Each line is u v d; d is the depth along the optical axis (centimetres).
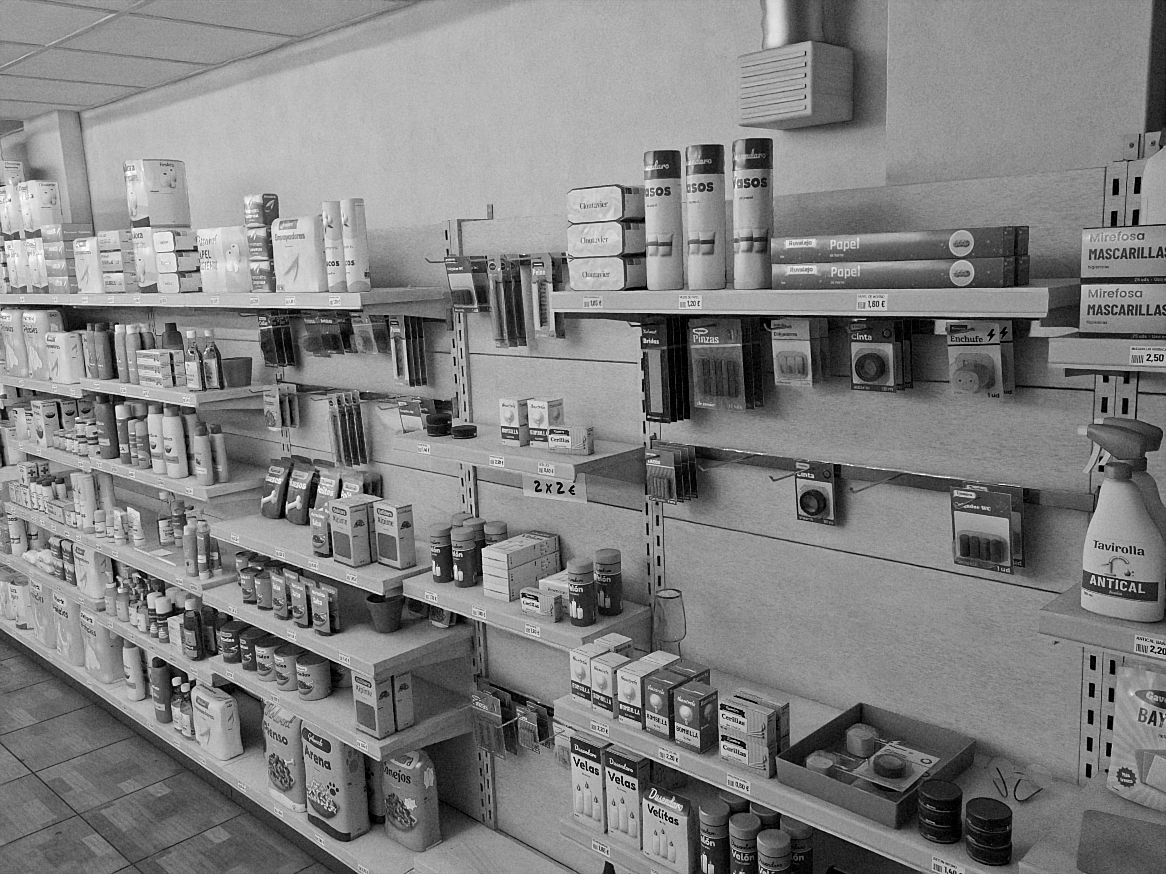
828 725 196.5
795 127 216.1
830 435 204.8
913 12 186.6
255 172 376.7
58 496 449.0
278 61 354.3
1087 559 147.2
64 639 455.0
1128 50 163.7
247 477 356.1
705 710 196.3
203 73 391.9
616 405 246.2
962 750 184.2
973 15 179.4
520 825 299.2
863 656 207.4
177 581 355.2
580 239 205.0
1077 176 165.6
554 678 278.2
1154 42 162.1
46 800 364.8
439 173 303.1
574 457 230.3
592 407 252.1
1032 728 185.1
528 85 271.7
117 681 430.7
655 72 241.7
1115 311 137.9
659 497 225.4
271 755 326.8
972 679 191.7
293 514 334.8
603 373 247.6
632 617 241.5
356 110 327.1
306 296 277.7
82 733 416.0
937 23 183.9
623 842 217.1
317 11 306.8
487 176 288.5
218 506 404.4
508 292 255.9
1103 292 138.6
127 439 388.8
